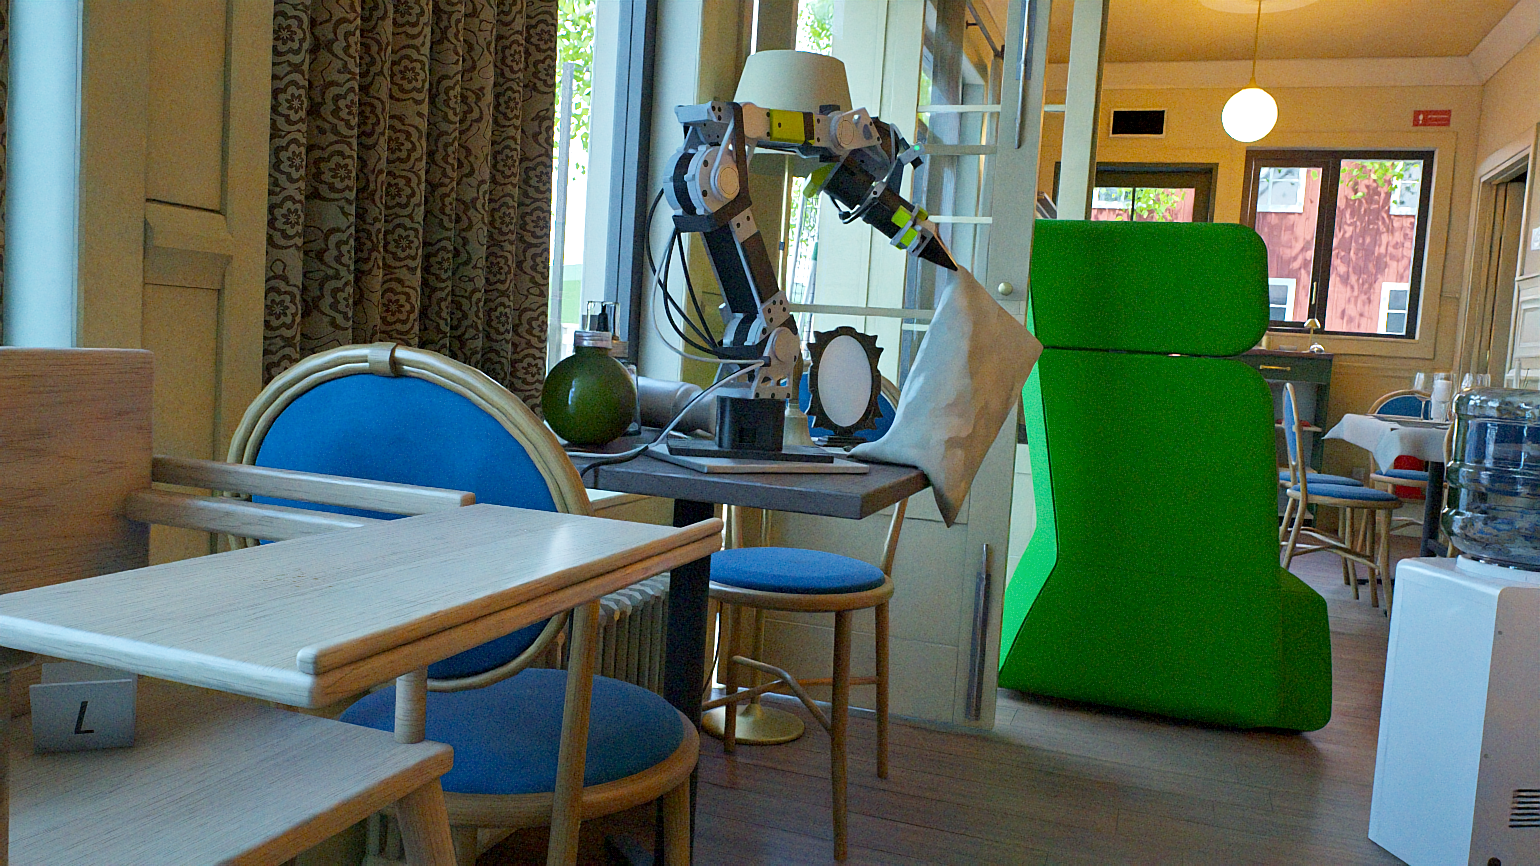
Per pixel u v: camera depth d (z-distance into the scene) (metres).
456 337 1.878
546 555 0.688
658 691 2.335
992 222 2.663
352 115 1.540
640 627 2.231
